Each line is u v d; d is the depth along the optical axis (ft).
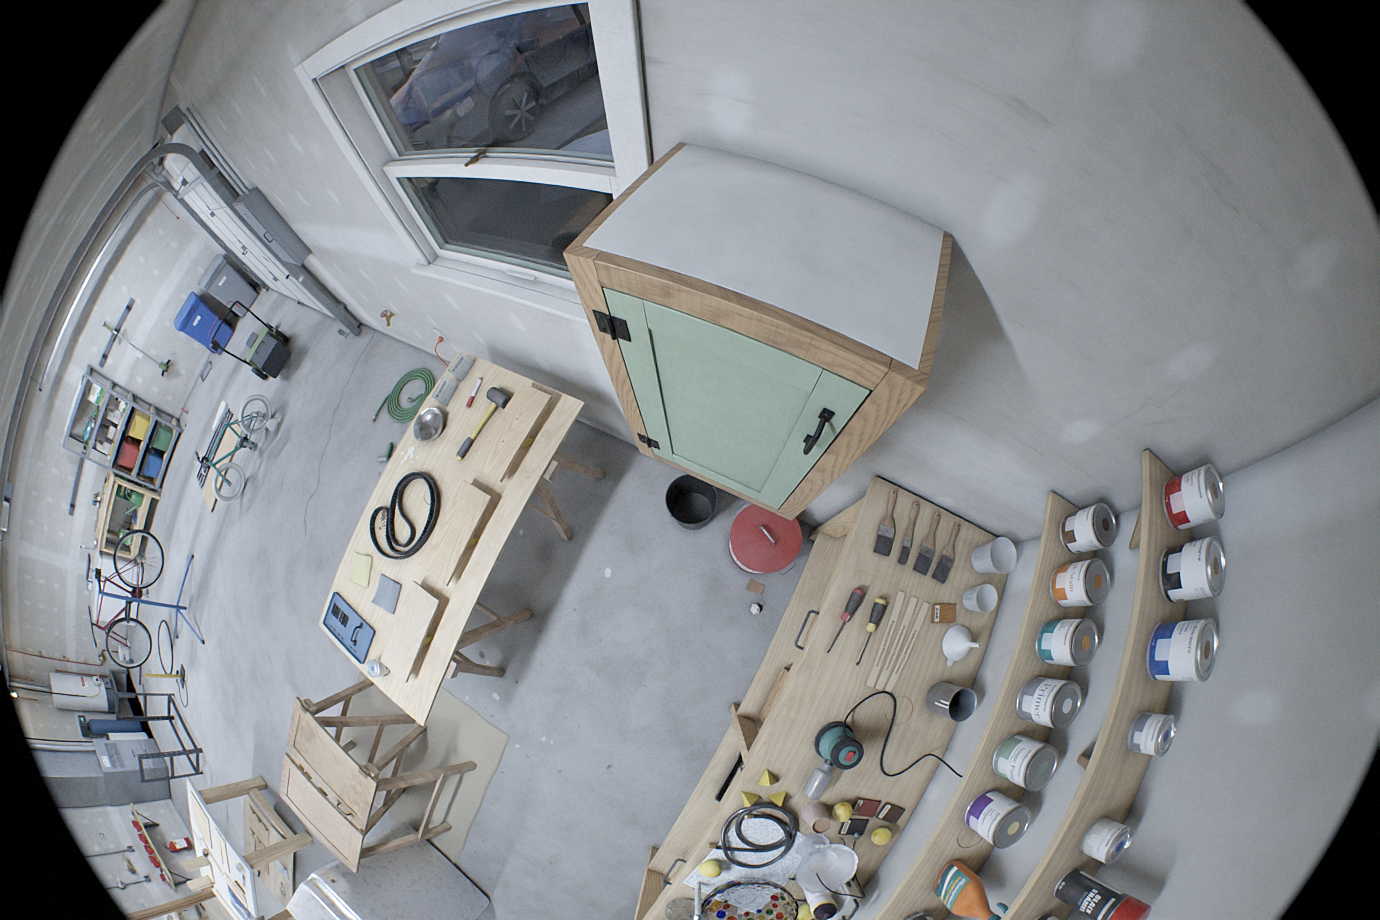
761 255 1.385
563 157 2.256
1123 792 1.048
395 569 4.243
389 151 2.444
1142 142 0.527
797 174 1.563
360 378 7.841
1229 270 0.564
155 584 5.792
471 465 4.636
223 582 6.188
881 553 3.796
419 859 4.252
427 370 7.766
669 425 2.705
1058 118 0.709
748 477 2.949
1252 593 0.818
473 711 5.881
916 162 1.254
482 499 4.283
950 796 2.717
